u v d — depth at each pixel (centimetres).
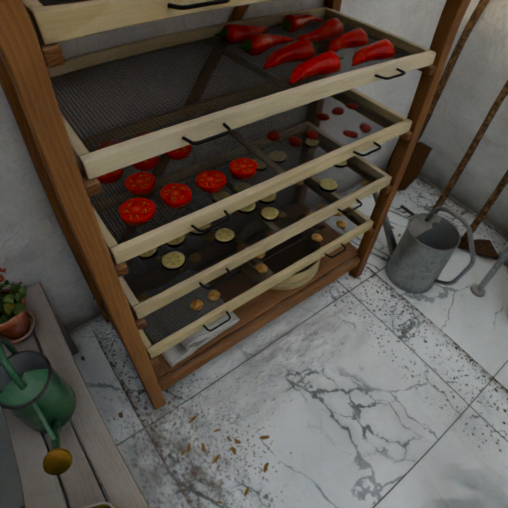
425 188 203.7
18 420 83.8
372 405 124.4
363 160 125.9
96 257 64.5
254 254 98.7
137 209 76.2
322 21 108.3
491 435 117.8
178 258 95.9
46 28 39.8
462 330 145.0
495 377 131.7
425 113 104.4
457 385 129.6
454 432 118.4
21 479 76.2
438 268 144.7
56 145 48.0
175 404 122.1
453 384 129.9
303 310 148.3
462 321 147.7
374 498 105.2
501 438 117.4
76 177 52.8
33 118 43.9
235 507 102.8
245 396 124.9
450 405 124.7
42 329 100.4
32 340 97.9
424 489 106.9
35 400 71.6
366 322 145.9
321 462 112.0
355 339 140.8
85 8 40.8
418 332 143.8
